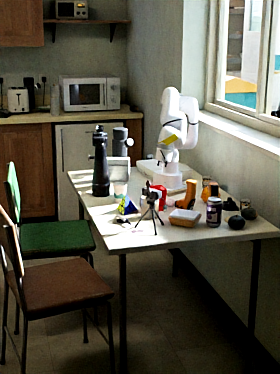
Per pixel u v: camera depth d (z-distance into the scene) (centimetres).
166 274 349.9
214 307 308.6
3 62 441.7
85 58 458.4
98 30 454.8
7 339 276.7
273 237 224.2
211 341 275.1
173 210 248.4
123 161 292.7
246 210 234.5
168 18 351.8
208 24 328.4
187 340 276.0
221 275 296.7
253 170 250.0
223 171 283.6
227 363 257.1
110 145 424.2
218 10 324.3
